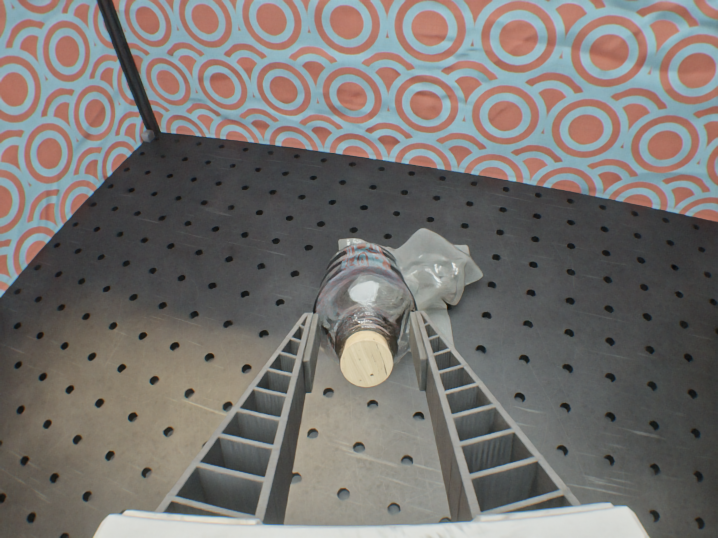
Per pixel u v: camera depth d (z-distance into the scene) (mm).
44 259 674
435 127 701
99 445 473
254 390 114
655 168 622
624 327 536
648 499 401
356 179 750
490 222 668
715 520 375
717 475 404
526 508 74
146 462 460
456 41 588
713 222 645
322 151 808
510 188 716
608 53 529
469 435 104
